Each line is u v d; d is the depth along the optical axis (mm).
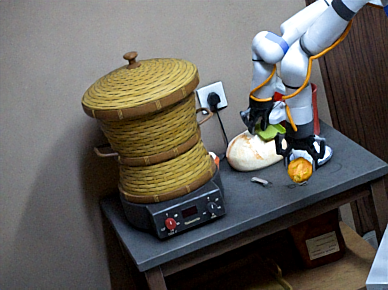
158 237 2797
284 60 2418
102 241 3193
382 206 2905
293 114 2501
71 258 3178
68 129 3036
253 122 2989
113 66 3018
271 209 2775
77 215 3137
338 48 3246
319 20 2350
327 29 2336
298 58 2404
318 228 3091
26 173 3038
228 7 3076
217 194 2757
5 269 3117
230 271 3248
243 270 3232
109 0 2948
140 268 2694
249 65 3161
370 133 3402
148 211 2761
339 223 3363
